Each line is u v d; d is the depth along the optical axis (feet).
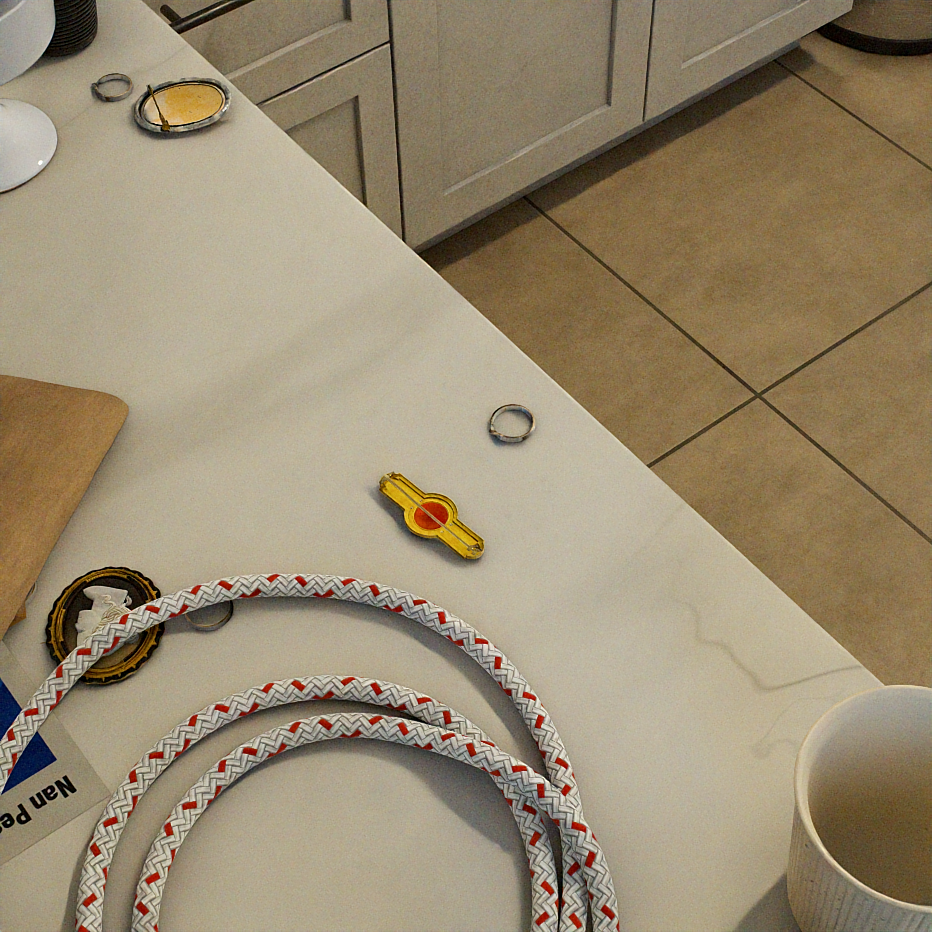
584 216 7.089
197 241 2.708
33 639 2.231
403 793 2.080
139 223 2.736
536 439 2.436
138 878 2.014
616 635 2.222
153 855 1.999
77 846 2.042
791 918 1.971
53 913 1.988
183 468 2.412
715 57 6.953
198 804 2.045
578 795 2.049
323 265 2.669
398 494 2.363
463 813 2.062
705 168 7.269
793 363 6.546
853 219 7.054
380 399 2.489
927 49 7.710
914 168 7.249
